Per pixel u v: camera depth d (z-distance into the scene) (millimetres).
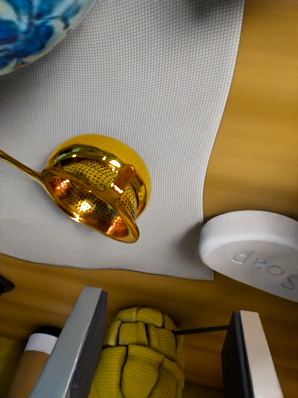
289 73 167
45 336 421
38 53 102
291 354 349
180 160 215
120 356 300
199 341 374
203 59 171
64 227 289
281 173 207
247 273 236
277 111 181
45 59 190
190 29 163
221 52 167
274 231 213
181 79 180
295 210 223
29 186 264
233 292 299
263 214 222
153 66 179
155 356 295
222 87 178
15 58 101
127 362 292
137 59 178
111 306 365
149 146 214
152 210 252
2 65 103
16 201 280
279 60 164
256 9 152
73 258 316
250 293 295
